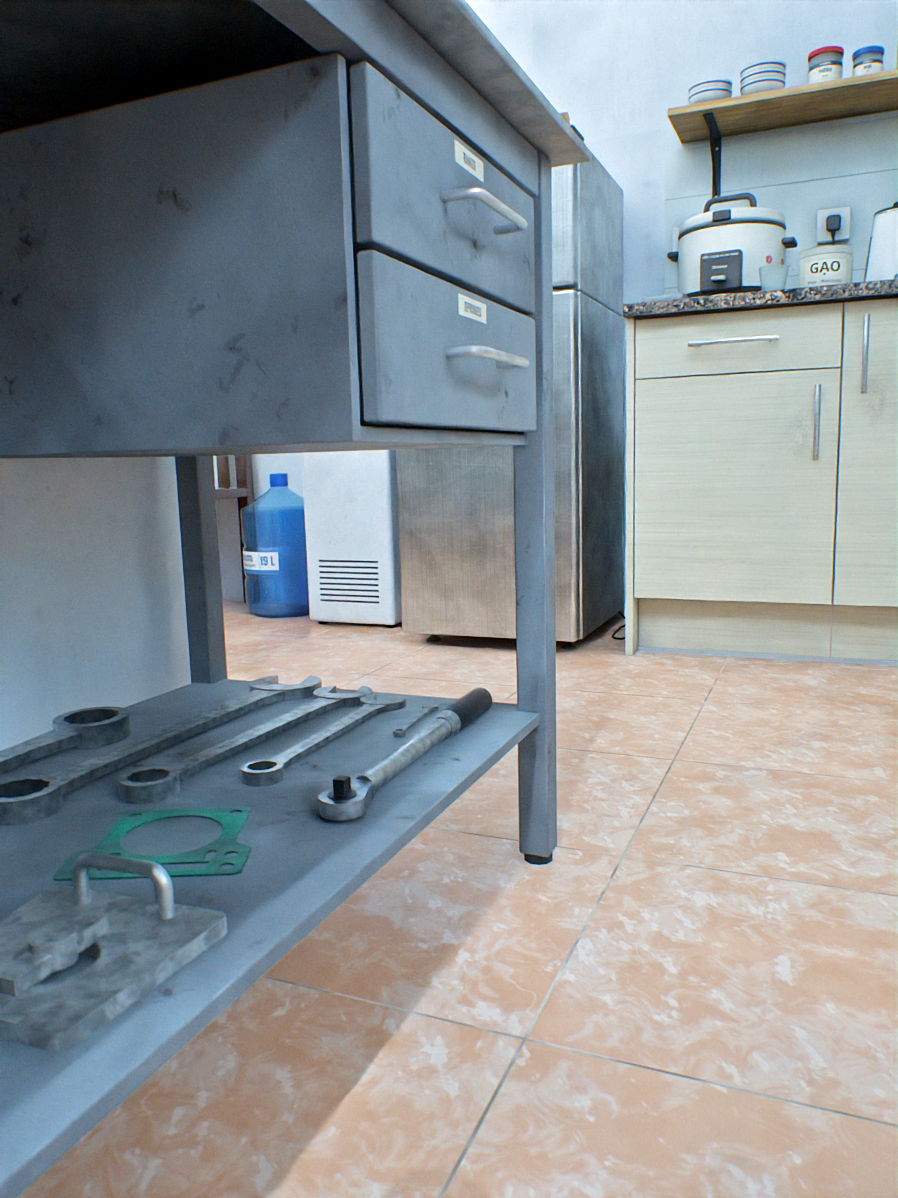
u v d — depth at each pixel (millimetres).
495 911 1026
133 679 1257
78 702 1166
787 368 2071
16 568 1069
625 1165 650
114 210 731
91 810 826
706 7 2520
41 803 806
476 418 860
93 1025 497
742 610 2257
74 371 773
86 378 769
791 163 2492
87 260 749
